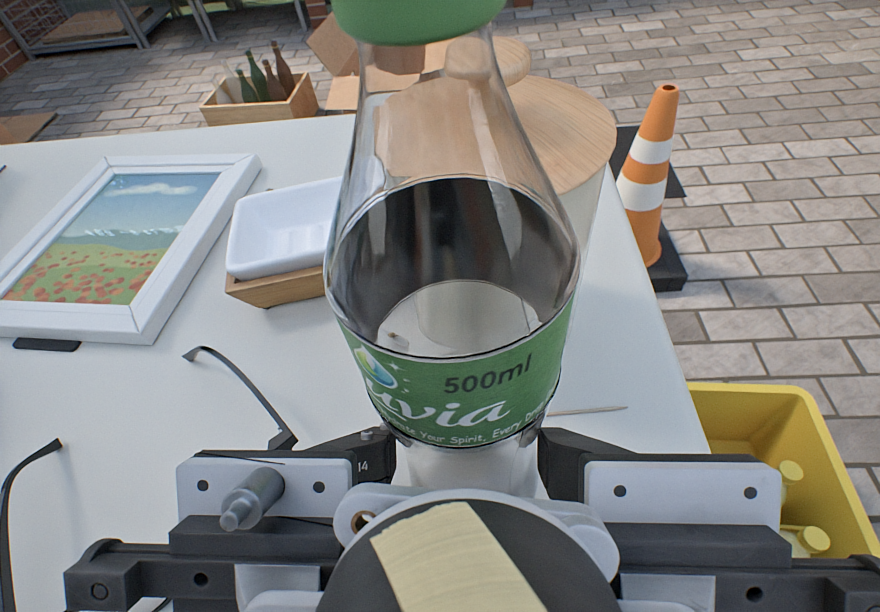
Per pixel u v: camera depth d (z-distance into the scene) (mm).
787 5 2278
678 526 104
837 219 1355
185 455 285
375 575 65
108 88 2537
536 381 122
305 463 111
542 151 192
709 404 846
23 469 291
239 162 459
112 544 110
